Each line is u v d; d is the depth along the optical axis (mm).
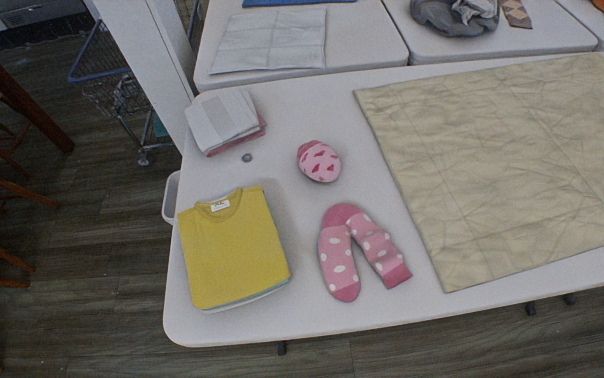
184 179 656
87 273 1449
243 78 833
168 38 904
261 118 721
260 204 549
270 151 679
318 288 509
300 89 784
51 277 1448
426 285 495
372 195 598
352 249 542
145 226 1576
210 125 687
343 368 1153
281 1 1045
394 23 948
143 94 1469
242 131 664
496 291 478
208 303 456
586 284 467
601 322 1137
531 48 826
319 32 913
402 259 507
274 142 692
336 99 753
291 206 599
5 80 1452
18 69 2621
